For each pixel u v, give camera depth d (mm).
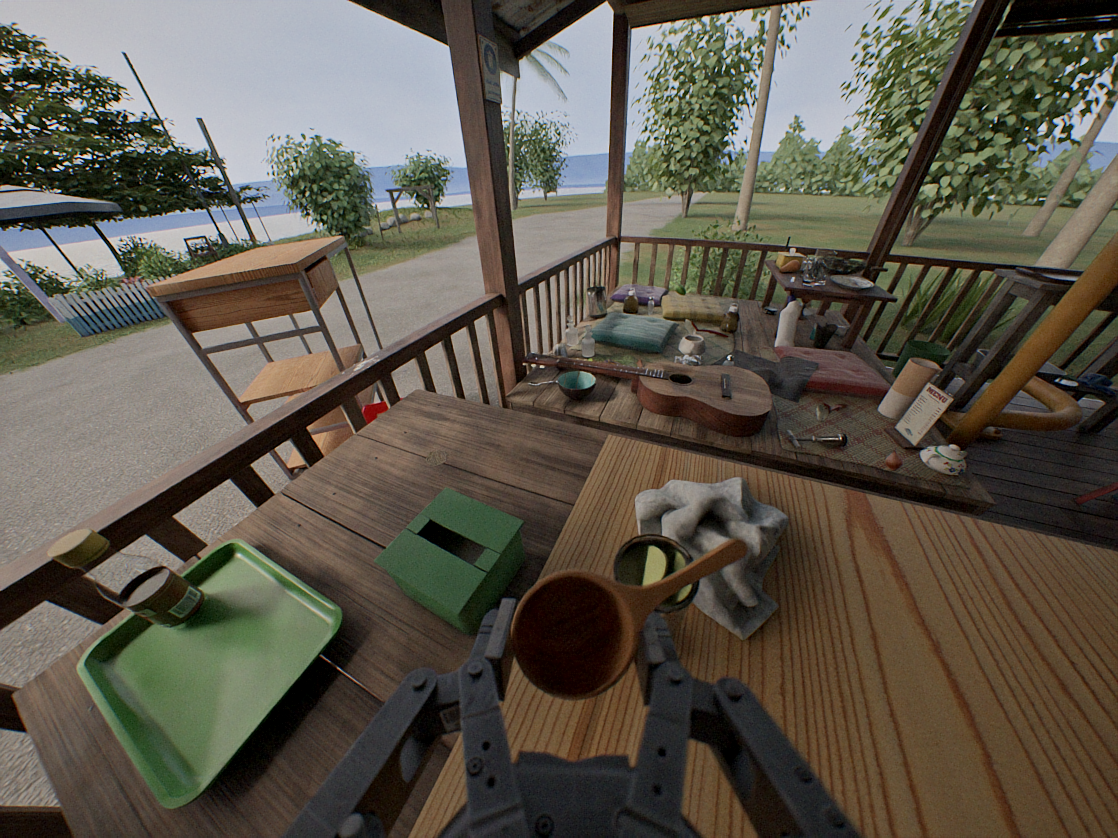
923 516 437
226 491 1530
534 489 523
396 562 340
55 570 366
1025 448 1535
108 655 322
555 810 70
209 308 1094
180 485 475
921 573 372
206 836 224
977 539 401
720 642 332
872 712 272
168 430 1995
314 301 1197
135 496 450
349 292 4740
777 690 293
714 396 1123
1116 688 264
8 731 772
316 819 66
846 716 272
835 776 241
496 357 1329
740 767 91
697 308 1939
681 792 68
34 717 280
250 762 261
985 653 298
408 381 2355
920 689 281
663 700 96
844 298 1505
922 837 210
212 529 1344
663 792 68
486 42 802
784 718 275
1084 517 1187
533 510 489
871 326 2114
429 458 556
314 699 301
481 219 1077
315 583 401
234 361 2880
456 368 1110
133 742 255
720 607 335
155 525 454
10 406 2416
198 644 336
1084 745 237
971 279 1753
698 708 97
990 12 1200
